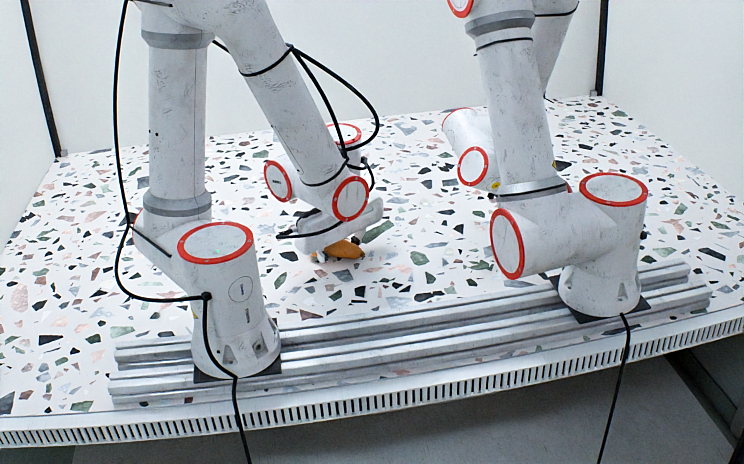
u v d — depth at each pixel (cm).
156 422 99.5
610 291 107.8
